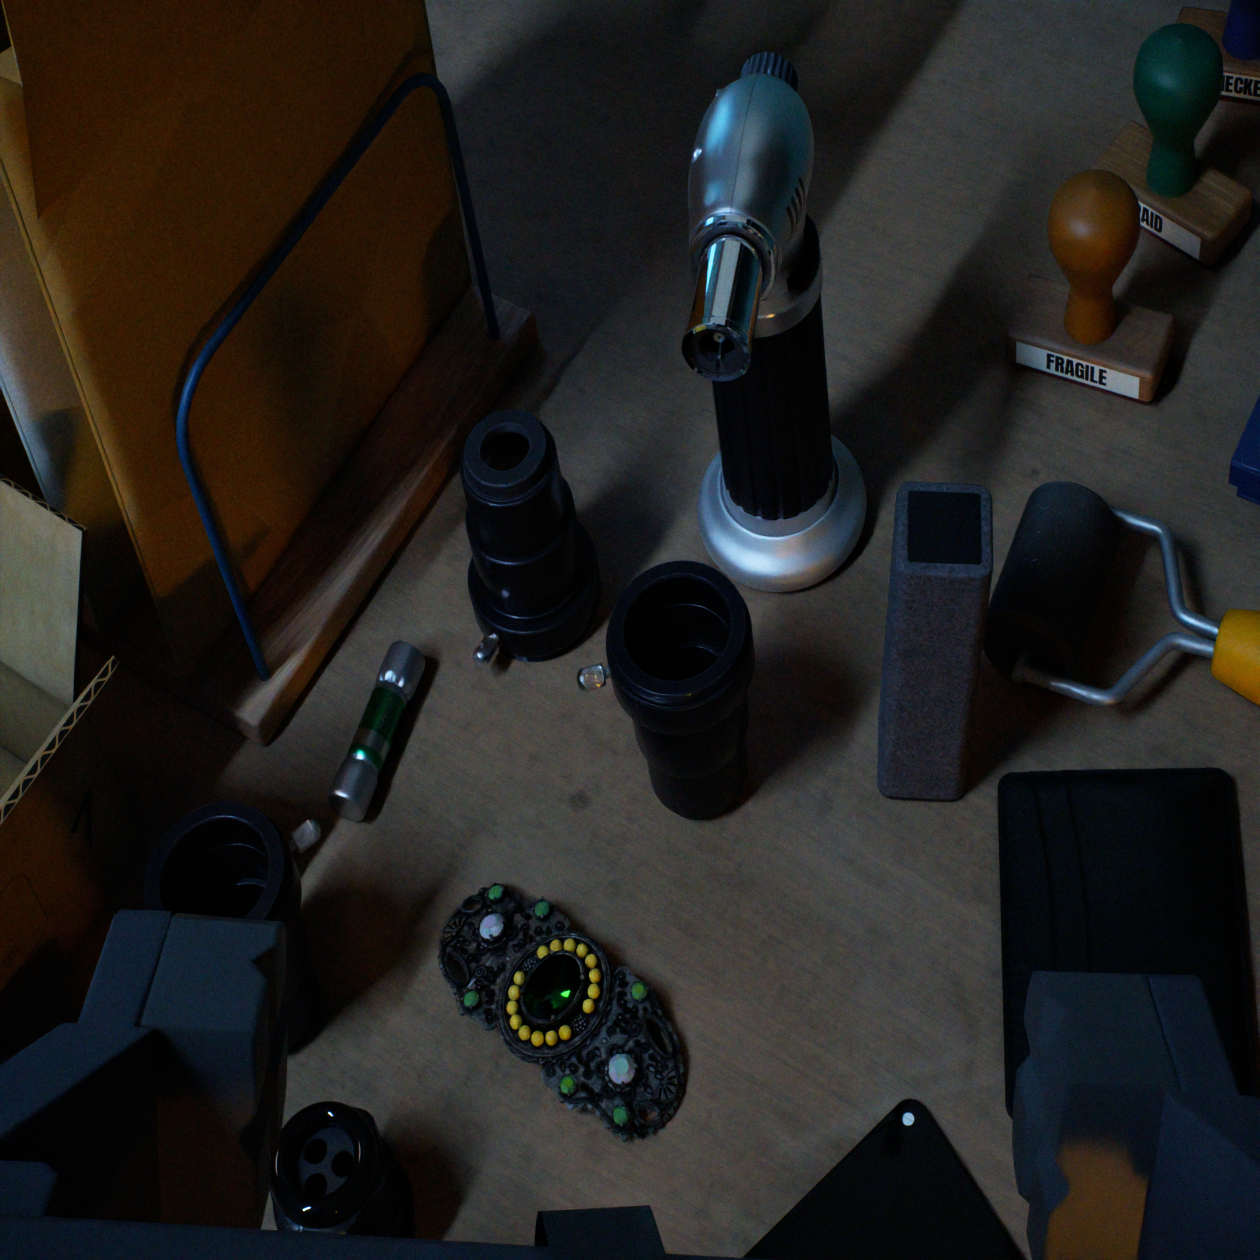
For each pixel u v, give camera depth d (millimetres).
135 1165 184
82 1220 151
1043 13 882
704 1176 659
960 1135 655
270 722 752
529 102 895
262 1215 192
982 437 781
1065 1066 186
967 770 715
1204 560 744
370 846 731
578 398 815
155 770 757
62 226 613
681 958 695
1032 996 199
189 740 761
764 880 705
